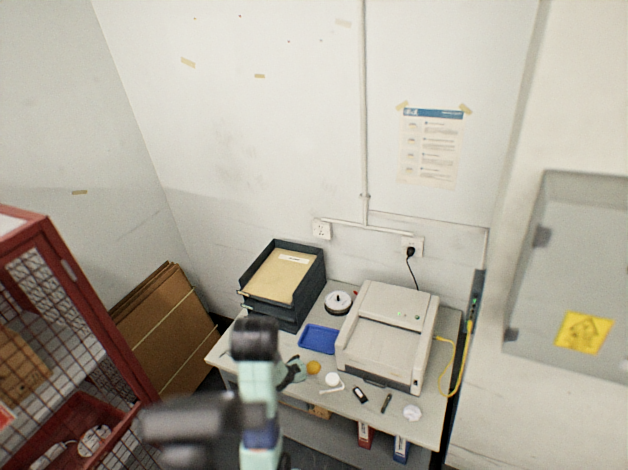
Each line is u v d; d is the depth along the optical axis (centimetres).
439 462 178.3
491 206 129.8
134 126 178.5
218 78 146.3
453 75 111.5
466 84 111.4
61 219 154.1
